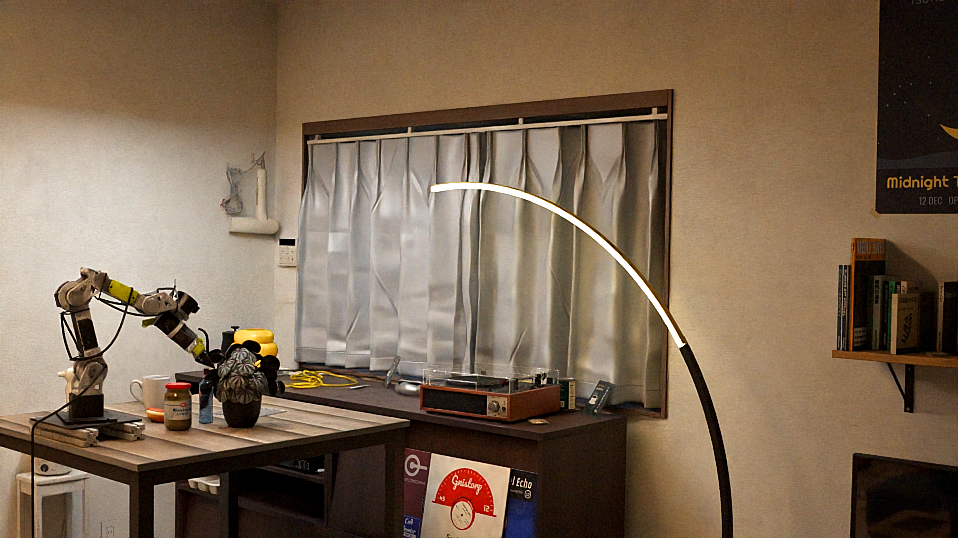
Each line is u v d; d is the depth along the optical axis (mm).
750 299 3100
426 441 3351
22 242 3697
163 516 4154
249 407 2972
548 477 3018
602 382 3355
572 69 3507
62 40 3784
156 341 4110
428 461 3321
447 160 3906
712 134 3175
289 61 4451
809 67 2975
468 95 3804
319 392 3716
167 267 4137
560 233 3534
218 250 4312
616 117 3405
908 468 2621
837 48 2922
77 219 3850
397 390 3715
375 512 3442
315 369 4341
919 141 2779
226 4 4303
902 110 2807
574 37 3500
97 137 3899
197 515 4158
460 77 3828
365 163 4195
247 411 2970
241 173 4309
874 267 2774
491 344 3777
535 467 3066
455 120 3832
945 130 2735
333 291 4258
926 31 2763
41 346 3761
